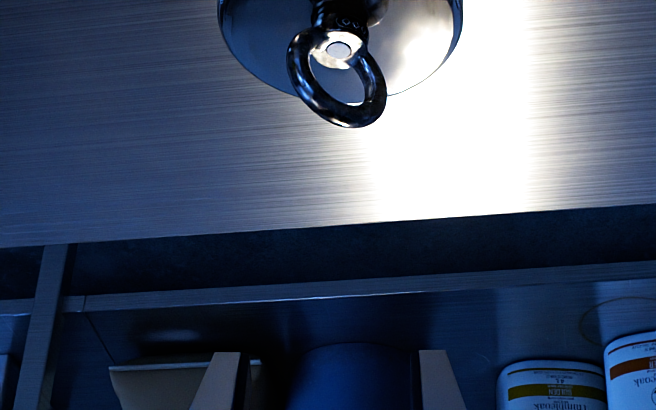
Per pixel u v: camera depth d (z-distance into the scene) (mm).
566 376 1942
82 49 507
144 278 2237
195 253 2167
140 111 536
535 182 564
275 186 574
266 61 482
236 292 1882
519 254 2129
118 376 1941
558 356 1958
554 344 1929
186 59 509
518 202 576
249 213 592
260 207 588
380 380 1908
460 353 1962
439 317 1879
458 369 2002
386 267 2176
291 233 2108
